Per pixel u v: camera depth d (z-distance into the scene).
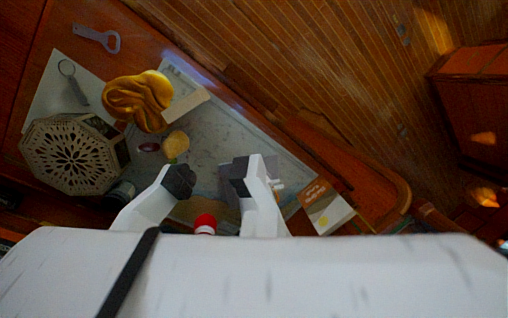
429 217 0.399
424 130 1.668
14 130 0.365
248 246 0.051
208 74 0.394
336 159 0.755
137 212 0.082
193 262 0.051
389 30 1.187
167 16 0.947
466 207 2.390
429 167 1.935
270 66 1.170
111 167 0.380
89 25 0.313
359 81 1.323
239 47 1.087
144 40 0.342
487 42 1.113
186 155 0.471
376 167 0.576
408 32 1.214
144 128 0.378
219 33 1.033
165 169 0.102
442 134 1.740
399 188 0.485
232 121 0.453
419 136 1.691
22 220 0.296
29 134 0.318
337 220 0.435
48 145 0.334
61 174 0.365
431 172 1.983
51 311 0.051
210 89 0.409
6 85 0.326
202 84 0.401
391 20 1.158
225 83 0.388
